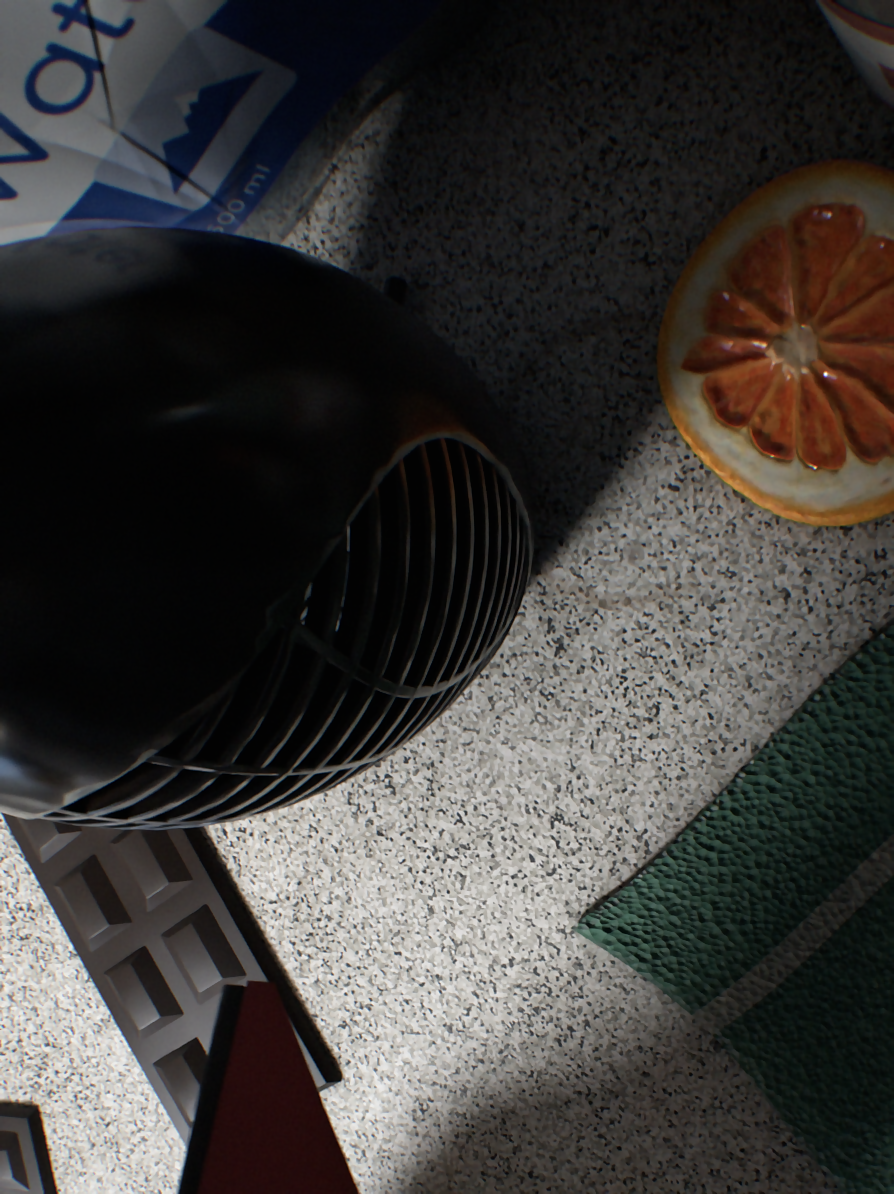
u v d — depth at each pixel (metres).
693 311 0.281
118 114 0.243
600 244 0.293
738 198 0.278
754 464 0.285
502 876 0.340
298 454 0.195
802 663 0.297
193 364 0.185
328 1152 0.090
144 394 0.179
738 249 0.275
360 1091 0.373
